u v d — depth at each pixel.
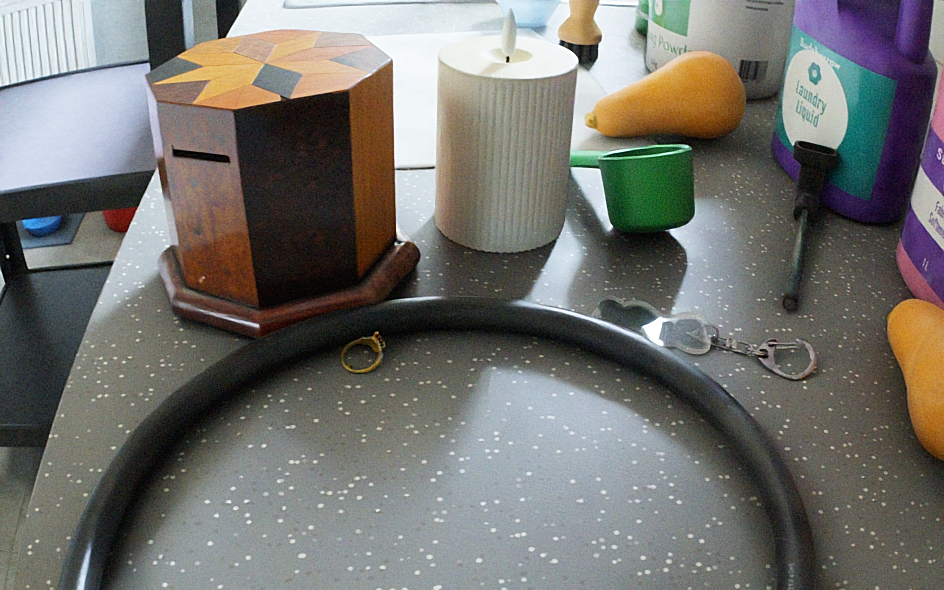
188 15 0.911
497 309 0.366
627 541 0.276
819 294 0.411
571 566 0.267
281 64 0.343
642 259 0.432
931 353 0.295
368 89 0.333
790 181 0.524
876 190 0.460
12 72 2.031
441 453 0.310
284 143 0.316
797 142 0.474
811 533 0.263
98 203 1.016
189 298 0.364
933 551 0.263
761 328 0.384
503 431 0.322
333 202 0.343
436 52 0.710
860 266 0.437
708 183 0.513
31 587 0.236
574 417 0.329
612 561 0.269
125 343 0.356
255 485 0.291
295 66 0.340
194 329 0.368
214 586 0.251
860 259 0.443
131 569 0.252
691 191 0.427
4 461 1.408
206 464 0.298
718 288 0.411
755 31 0.611
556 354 0.363
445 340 0.368
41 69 2.059
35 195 0.986
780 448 0.315
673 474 0.304
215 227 0.337
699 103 0.532
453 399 0.336
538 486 0.298
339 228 0.352
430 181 0.497
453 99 0.391
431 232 0.447
